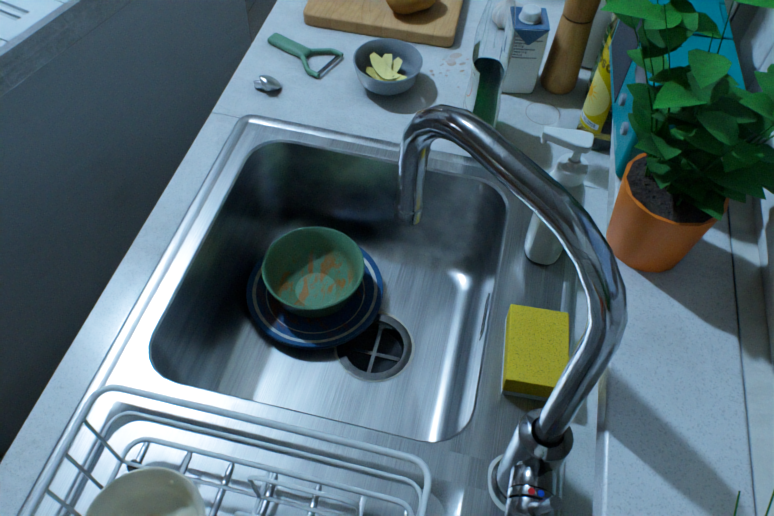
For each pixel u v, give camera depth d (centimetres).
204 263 84.6
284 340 92.5
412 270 103.4
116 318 75.9
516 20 94.5
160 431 68.7
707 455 46.3
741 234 58.4
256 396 89.9
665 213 50.0
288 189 101.2
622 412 47.9
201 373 89.1
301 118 97.0
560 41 96.4
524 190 41.0
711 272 55.8
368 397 90.5
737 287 55.0
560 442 59.9
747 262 56.6
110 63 130.6
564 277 81.8
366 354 97.2
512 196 89.4
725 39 56.8
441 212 97.8
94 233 146.2
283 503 62.5
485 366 74.0
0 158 116.3
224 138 93.8
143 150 149.9
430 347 95.5
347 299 91.5
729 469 45.8
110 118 136.6
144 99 143.5
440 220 99.1
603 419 48.2
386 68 100.6
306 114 97.6
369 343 98.5
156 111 148.6
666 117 46.5
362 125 96.8
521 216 87.4
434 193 95.3
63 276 142.8
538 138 96.7
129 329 74.7
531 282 81.1
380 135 95.7
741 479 45.4
